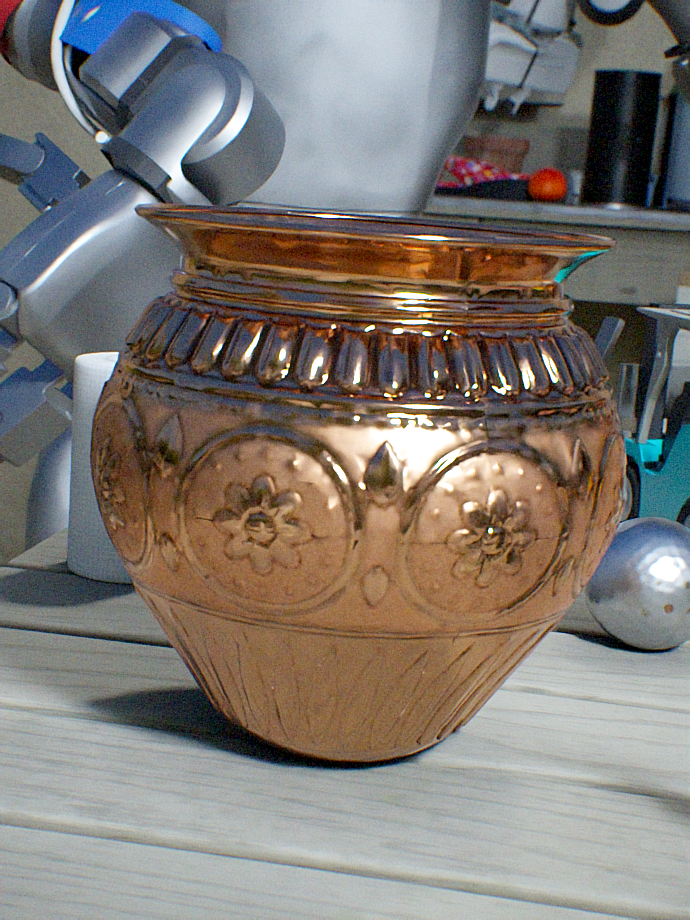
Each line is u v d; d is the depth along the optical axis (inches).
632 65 108.99
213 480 13.14
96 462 14.45
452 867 13.16
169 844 13.44
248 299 13.52
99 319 26.80
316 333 13.12
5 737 15.34
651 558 19.09
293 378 13.07
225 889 12.47
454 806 14.43
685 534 19.40
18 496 122.59
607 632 19.75
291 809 14.10
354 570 13.00
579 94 109.94
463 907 12.46
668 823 14.43
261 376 13.08
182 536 13.43
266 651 13.77
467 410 13.03
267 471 12.93
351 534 12.87
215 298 13.82
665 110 95.65
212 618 13.80
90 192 26.60
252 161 27.14
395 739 14.57
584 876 13.19
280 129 27.70
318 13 35.05
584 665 19.00
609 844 13.87
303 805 14.20
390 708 14.14
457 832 13.87
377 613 13.24
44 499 36.65
